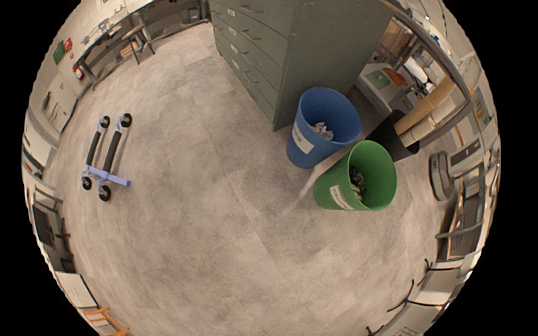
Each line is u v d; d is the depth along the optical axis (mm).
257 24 433
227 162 861
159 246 661
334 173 566
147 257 621
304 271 662
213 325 485
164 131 916
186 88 1057
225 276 638
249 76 787
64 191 603
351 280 623
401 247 673
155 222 710
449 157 633
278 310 563
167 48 1334
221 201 785
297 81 579
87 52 579
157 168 825
